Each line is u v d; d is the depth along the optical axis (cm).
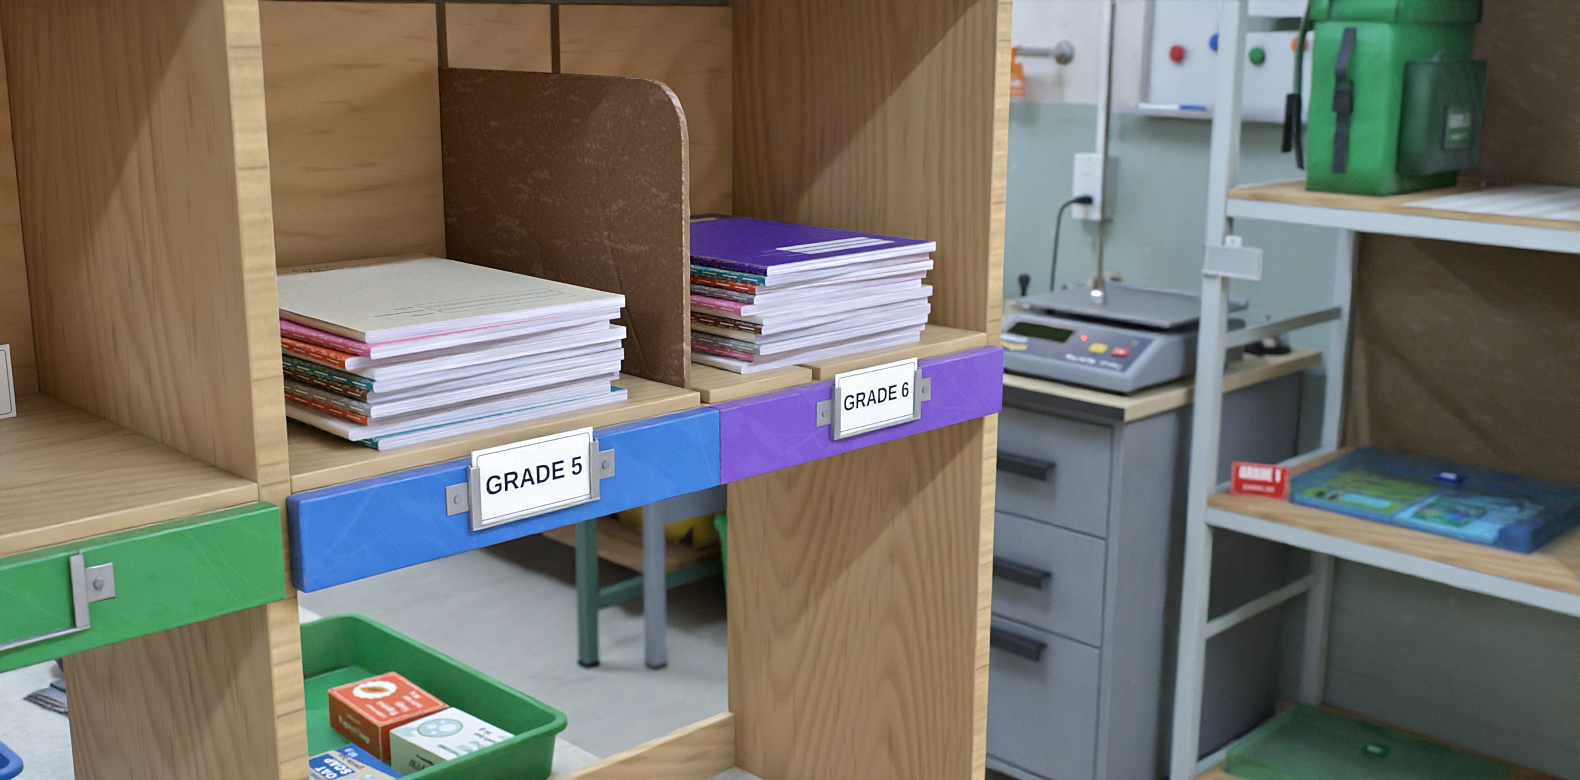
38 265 83.6
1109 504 250.1
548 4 104.9
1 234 83.5
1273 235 289.4
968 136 103.0
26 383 85.7
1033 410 257.7
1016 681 268.4
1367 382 277.3
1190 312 258.2
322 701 139.8
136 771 85.1
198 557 67.4
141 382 76.9
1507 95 253.6
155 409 76.3
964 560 108.9
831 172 111.8
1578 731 265.3
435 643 350.9
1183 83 295.8
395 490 73.6
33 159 81.8
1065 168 318.3
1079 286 288.7
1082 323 260.2
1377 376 275.9
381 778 118.9
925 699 113.5
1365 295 275.1
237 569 68.7
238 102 66.5
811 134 112.6
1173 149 300.8
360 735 130.5
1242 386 265.1
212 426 72.3
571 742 304.3
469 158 99.3
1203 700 277.7
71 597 63.9
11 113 82.9
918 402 98.3
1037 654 261.0
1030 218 326.1
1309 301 286.6
